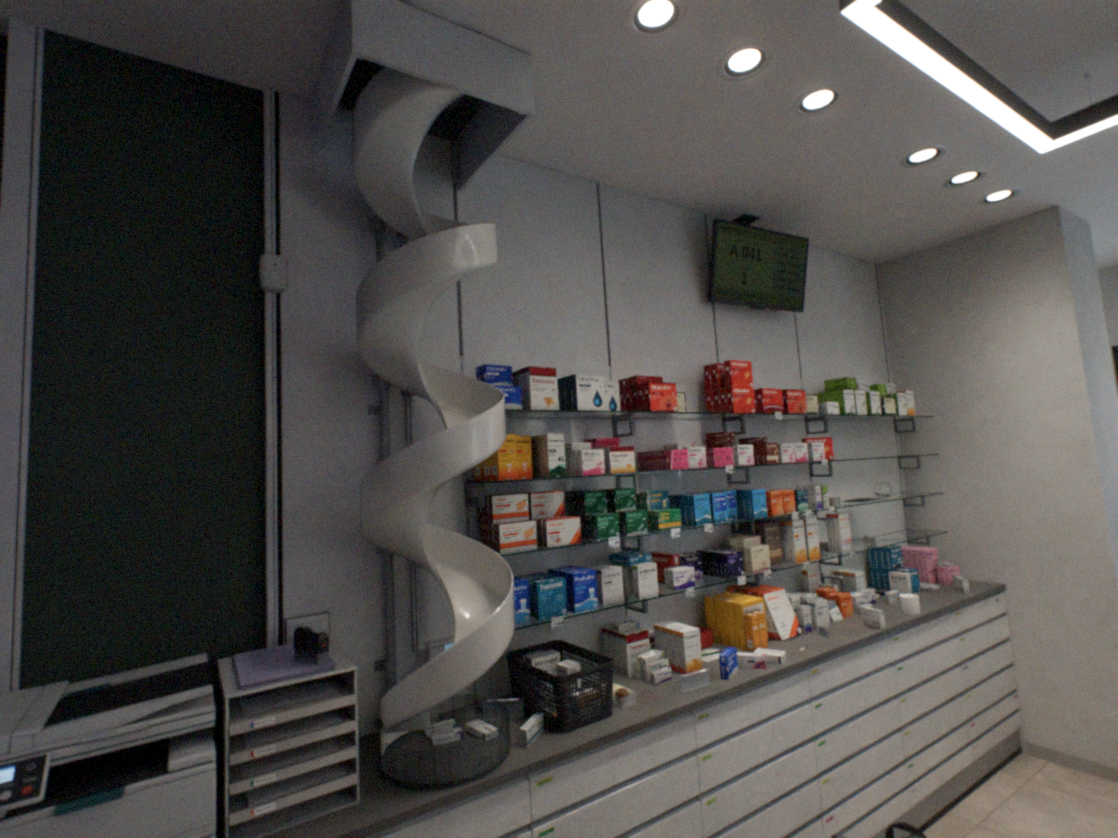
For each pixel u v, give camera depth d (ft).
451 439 4.966
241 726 4.206
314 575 5.755
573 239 8.088
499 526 6.200
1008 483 10.754
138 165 5.427
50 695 4.257
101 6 4.958
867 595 9.767
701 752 6.272
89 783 3.792
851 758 7.714
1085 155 8.485
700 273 9.479
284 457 5.731
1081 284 10.367
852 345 11.793
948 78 5.541
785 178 8.667
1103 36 6.018
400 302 5.141
